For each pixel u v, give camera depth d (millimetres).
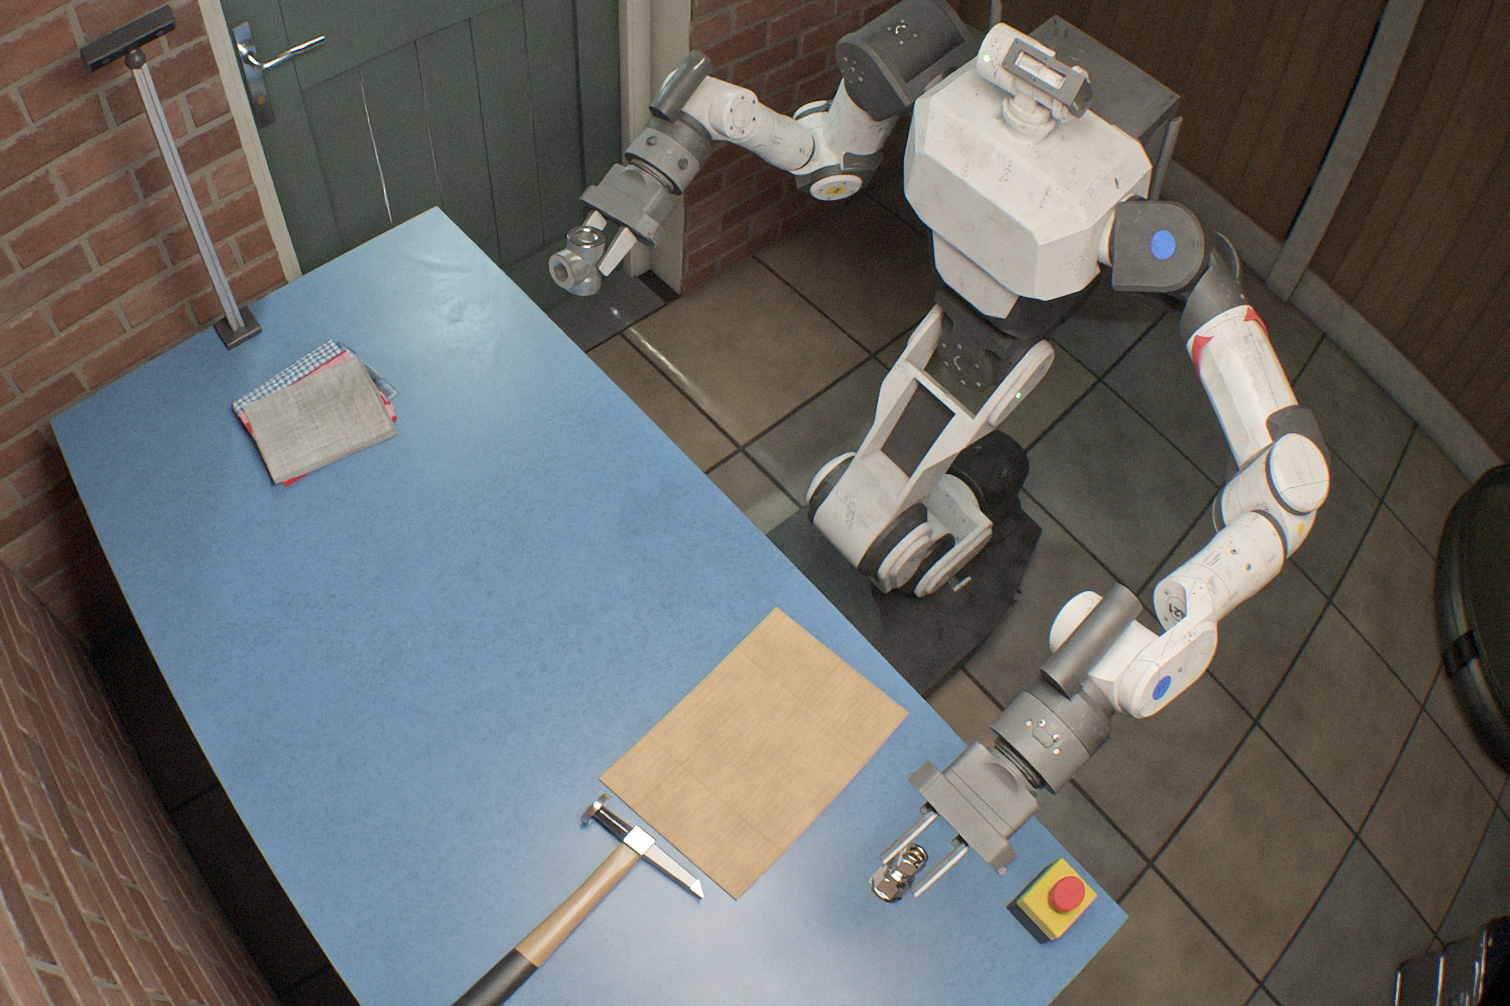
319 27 1656
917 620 1839
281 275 1760
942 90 1046
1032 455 2246
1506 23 1372
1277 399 787
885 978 898
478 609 1213
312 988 1611
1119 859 1628
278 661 1180
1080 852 1654
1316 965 1355
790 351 2483
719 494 1293
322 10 1636
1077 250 967
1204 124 2517
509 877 1007
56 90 1257
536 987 926
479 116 2040
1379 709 1693
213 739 1117
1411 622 1810
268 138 1746
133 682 2021
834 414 2358
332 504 1317
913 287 2595
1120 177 946
